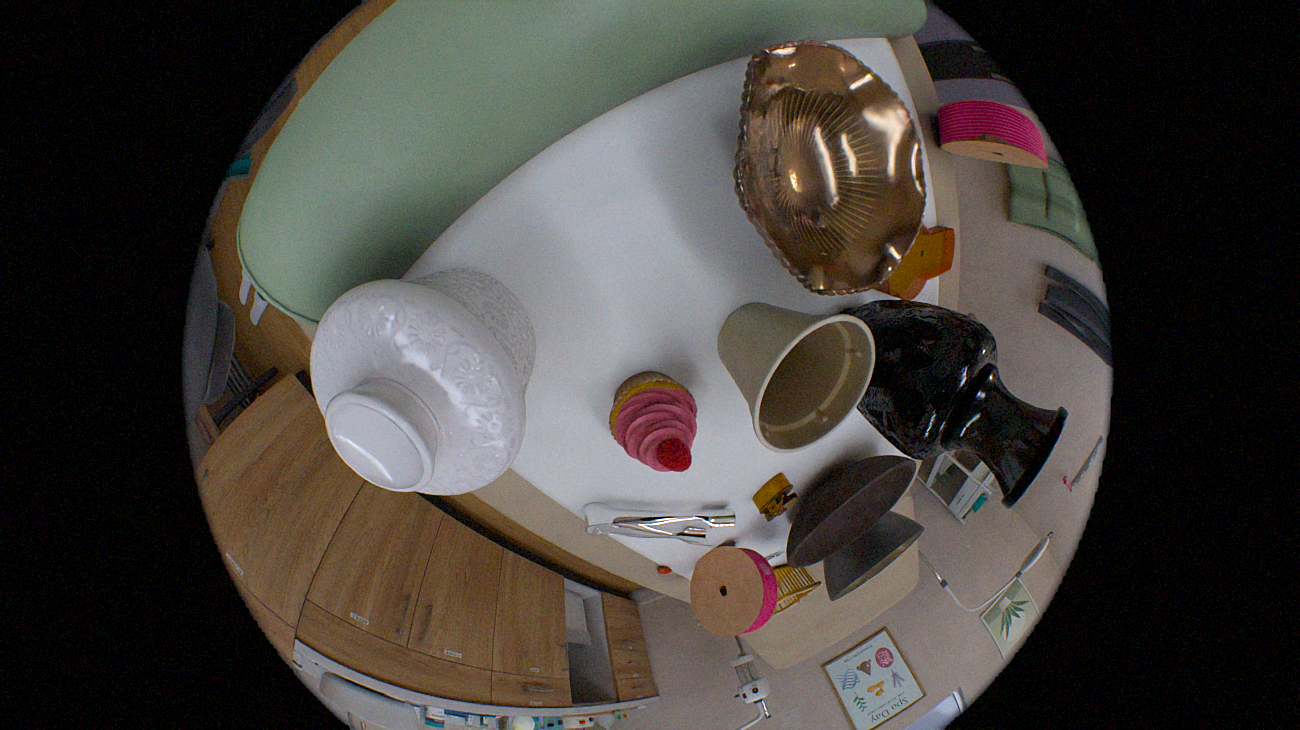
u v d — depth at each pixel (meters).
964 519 1.046
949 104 0.105
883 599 0.651
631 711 1.155
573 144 0.133
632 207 0.158
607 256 0.169
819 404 0.181
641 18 0.069
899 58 0.111
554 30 0.063
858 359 0.156
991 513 0.925
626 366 0.208
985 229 0.633
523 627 0.944
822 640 0.673
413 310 0.079
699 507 0.317
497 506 0.255
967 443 0.113
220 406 0.361
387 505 0.766
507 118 0.089
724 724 0.908
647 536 0.293
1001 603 0.505
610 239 0.165
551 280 0.169
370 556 0.586
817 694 0.839
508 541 1.313
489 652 0.717
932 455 0.138
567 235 0.158
